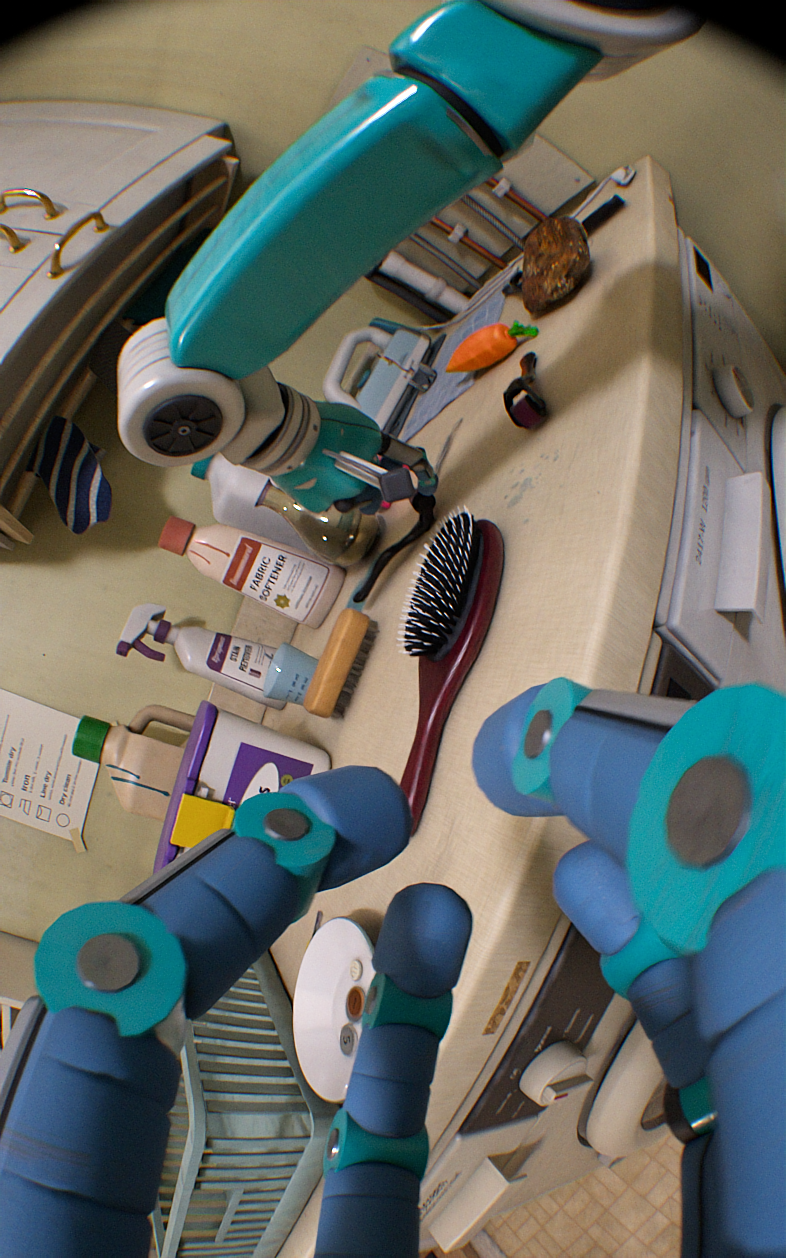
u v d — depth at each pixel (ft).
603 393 0.755
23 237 0.736
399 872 0.920
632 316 0.701
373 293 2.221
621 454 0.679
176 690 2.348
